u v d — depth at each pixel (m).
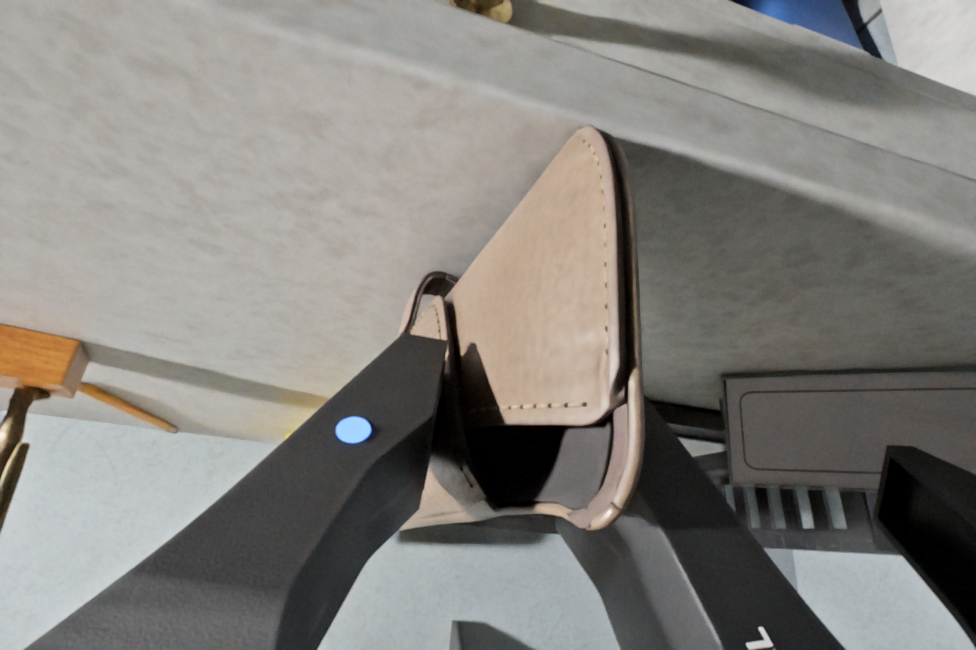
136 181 0.129
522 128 0.102
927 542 0.145
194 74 0.096
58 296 0.208
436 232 0.139
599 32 0.171
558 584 0.597
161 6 0.084
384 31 0.093
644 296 0.164
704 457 0.394
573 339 0.076
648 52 0.175
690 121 0.108
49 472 0.501
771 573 0.067
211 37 0.088
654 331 0.189
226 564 0.057
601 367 0.070
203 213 0.141
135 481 0.518
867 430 0.206
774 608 0.063
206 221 0.144
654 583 0.072
